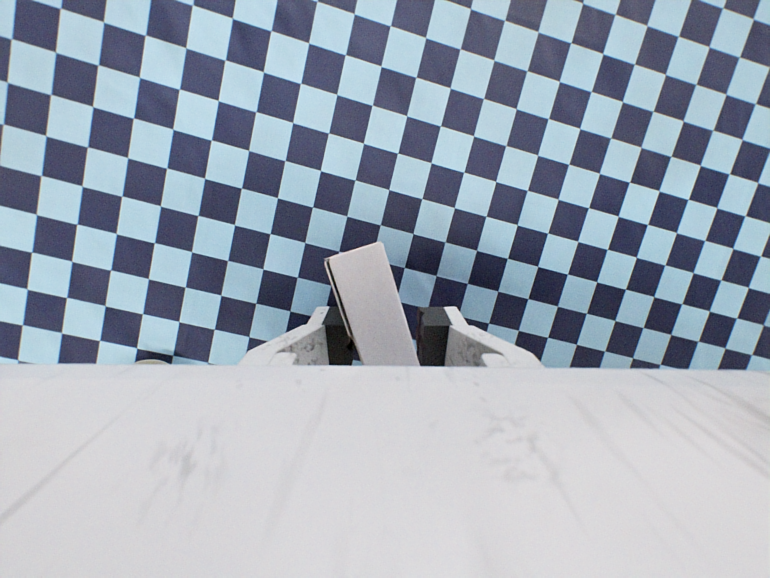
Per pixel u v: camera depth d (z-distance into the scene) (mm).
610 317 173
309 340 77
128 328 156
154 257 152
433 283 164
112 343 156
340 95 149
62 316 153
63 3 137
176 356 159
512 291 167
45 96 141
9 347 153
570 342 173
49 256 149
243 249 155
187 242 153
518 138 158
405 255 161
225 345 160
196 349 159
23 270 149
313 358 80
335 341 85
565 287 169
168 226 151
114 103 143
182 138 147
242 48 144
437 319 85
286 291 159
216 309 158
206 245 153
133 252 152
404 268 162
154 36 141
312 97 148
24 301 151
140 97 143
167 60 142
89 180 146
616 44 155
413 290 164
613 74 157
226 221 153
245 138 149
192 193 150
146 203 149
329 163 153
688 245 171
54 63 139
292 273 158
